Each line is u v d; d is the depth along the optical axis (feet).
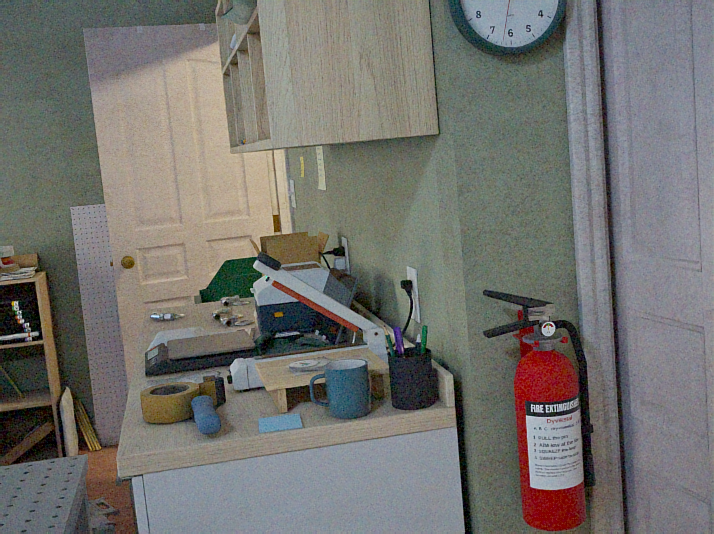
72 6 14.543
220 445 5.097
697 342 4.768
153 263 14.513
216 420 5.115
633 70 4.980
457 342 5.403
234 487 5.154
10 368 14.974
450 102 5.012
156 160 14.381
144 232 14.412
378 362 5.777
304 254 8.593
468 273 5.140
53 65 14.585
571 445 4.949
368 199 7.456
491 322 5.201
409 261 6.333
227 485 5.145
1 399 14.525
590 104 5.140
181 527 5.118
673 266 4.851
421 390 5.357
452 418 5.359
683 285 4.783
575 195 5.167
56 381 14.501
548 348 4.982
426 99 5.230
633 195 5.144
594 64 5.123
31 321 13.945
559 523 4.983
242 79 6.885
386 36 5.143
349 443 5.262
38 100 14.598
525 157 5.131
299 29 5.042
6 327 13.857
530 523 5.074
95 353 15.223
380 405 5.517
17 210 14.721
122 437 5.336
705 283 4.610
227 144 14.754
